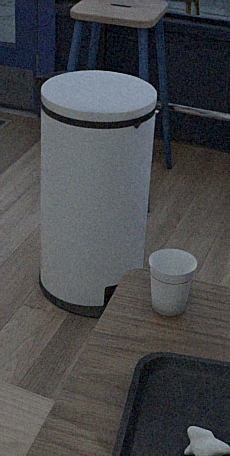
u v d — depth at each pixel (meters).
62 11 3.620
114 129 2.261
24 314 2.543
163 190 3.325
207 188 3.361
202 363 1.204
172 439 1.089
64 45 3.731
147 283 1.415
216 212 3.185
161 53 3.185
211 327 1.315
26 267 2.775
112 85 2.382
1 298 2.611
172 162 3.560
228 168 3.537
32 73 3.856
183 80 3.608
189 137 3.730
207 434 1.047
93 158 2.300
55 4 3.617
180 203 3.235
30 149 3.600
